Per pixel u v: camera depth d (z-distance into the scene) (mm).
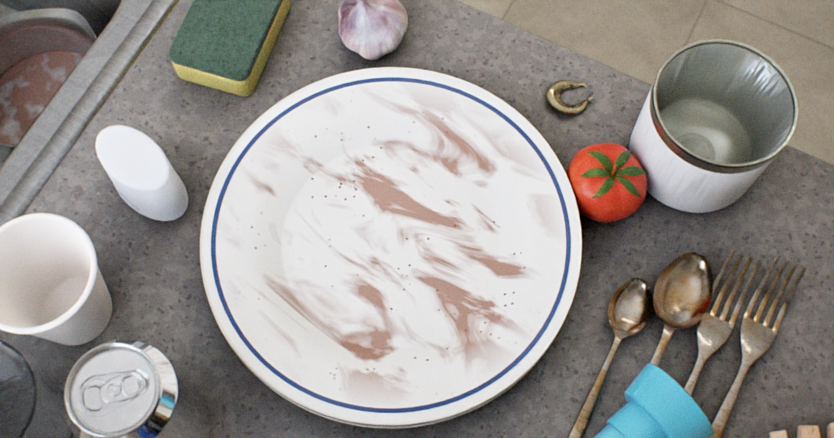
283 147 705
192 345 678
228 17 745
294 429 655
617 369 671
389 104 718
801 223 713
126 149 662
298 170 707
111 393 541
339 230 694
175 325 684
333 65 766
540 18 1854
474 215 698
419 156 717
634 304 686
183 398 570
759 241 708
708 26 1847
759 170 652
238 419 658
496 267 683
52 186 725
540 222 682
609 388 666
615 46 1830
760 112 692
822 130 1760
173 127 745
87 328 647
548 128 744
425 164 714
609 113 749
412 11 785
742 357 663
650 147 674
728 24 1849
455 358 646
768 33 1841
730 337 680
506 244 687
